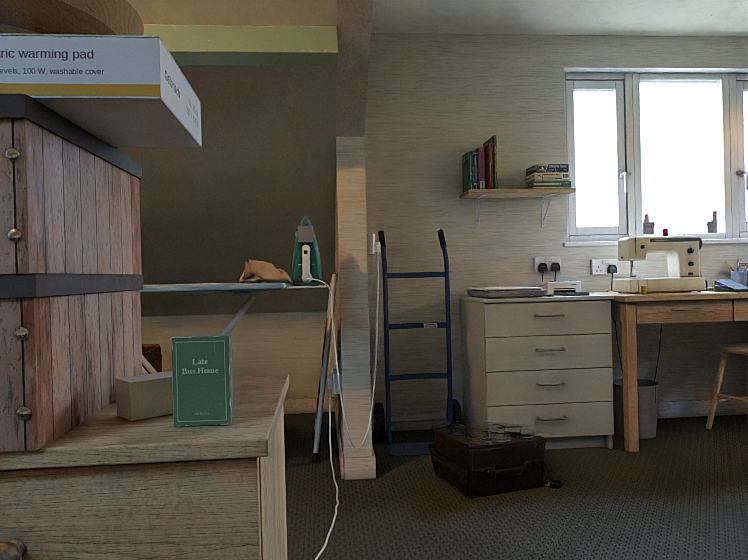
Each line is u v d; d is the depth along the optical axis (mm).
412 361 3323
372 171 3300
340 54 2187
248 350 3768
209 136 2483
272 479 854
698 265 3007
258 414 792
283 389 968
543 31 3337
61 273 719
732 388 3486
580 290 3071
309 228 2259
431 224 3329
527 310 2825
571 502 2230
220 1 1981
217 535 682
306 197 2854
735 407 3473
